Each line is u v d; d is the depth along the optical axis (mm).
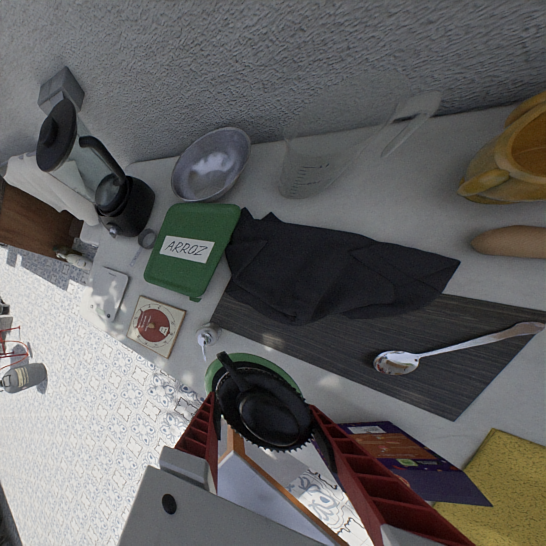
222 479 449
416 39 251
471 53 247
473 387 274
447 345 288
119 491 1496
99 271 768
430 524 58
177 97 431
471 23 227
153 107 475
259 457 725
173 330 560
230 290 467
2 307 2999
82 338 1877
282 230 415
